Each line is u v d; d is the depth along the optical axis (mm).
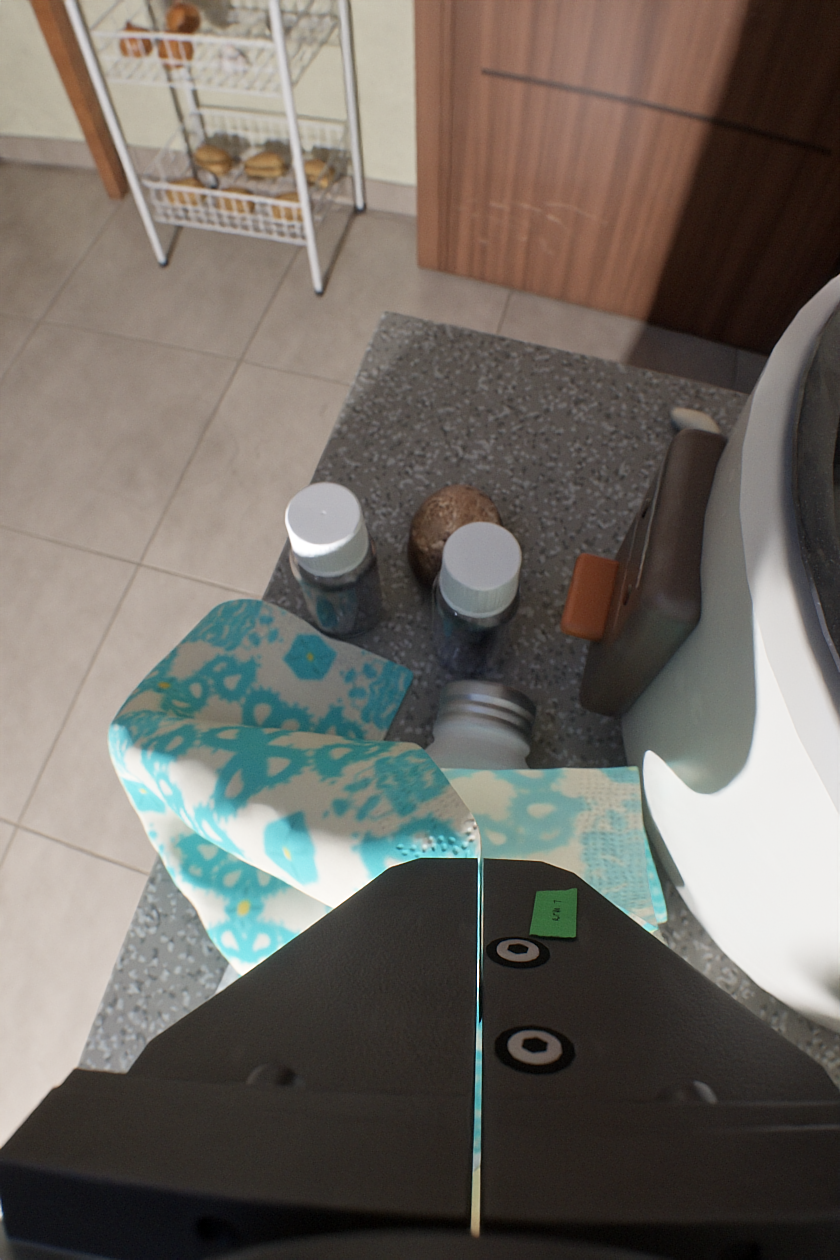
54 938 1088
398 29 1278
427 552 323
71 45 1359
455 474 368
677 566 197
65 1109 53
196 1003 280
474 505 322
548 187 1307
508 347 399
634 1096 65
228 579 1311
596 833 220
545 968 90
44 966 1073
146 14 1249
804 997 218
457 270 1553
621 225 1328
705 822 212
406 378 391
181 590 1305
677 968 90
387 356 397
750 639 162
